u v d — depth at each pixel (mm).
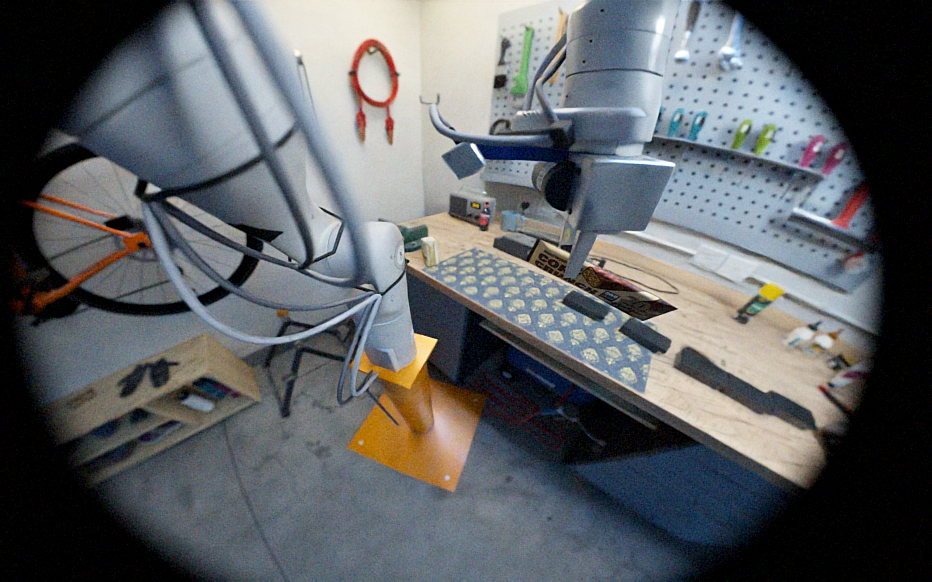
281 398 1024
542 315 494
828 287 313
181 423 741
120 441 498
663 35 69
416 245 760
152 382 597
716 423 251
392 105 926
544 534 563
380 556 497
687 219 540
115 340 579
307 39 536
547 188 164
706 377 312
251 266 701
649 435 465
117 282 533
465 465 815
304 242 106
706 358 370
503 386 1164
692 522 339
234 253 831
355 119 863
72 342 449
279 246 167
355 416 988
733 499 248
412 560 493
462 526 604
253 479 667
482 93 775
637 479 468
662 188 123
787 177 305
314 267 220
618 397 554
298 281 1130
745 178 380
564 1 382
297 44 530
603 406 929
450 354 947
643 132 89
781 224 358
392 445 872
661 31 67
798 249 345
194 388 921
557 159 159
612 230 156
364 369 402
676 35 294
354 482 728
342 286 121
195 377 672
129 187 454
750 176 369
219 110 54
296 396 1046
